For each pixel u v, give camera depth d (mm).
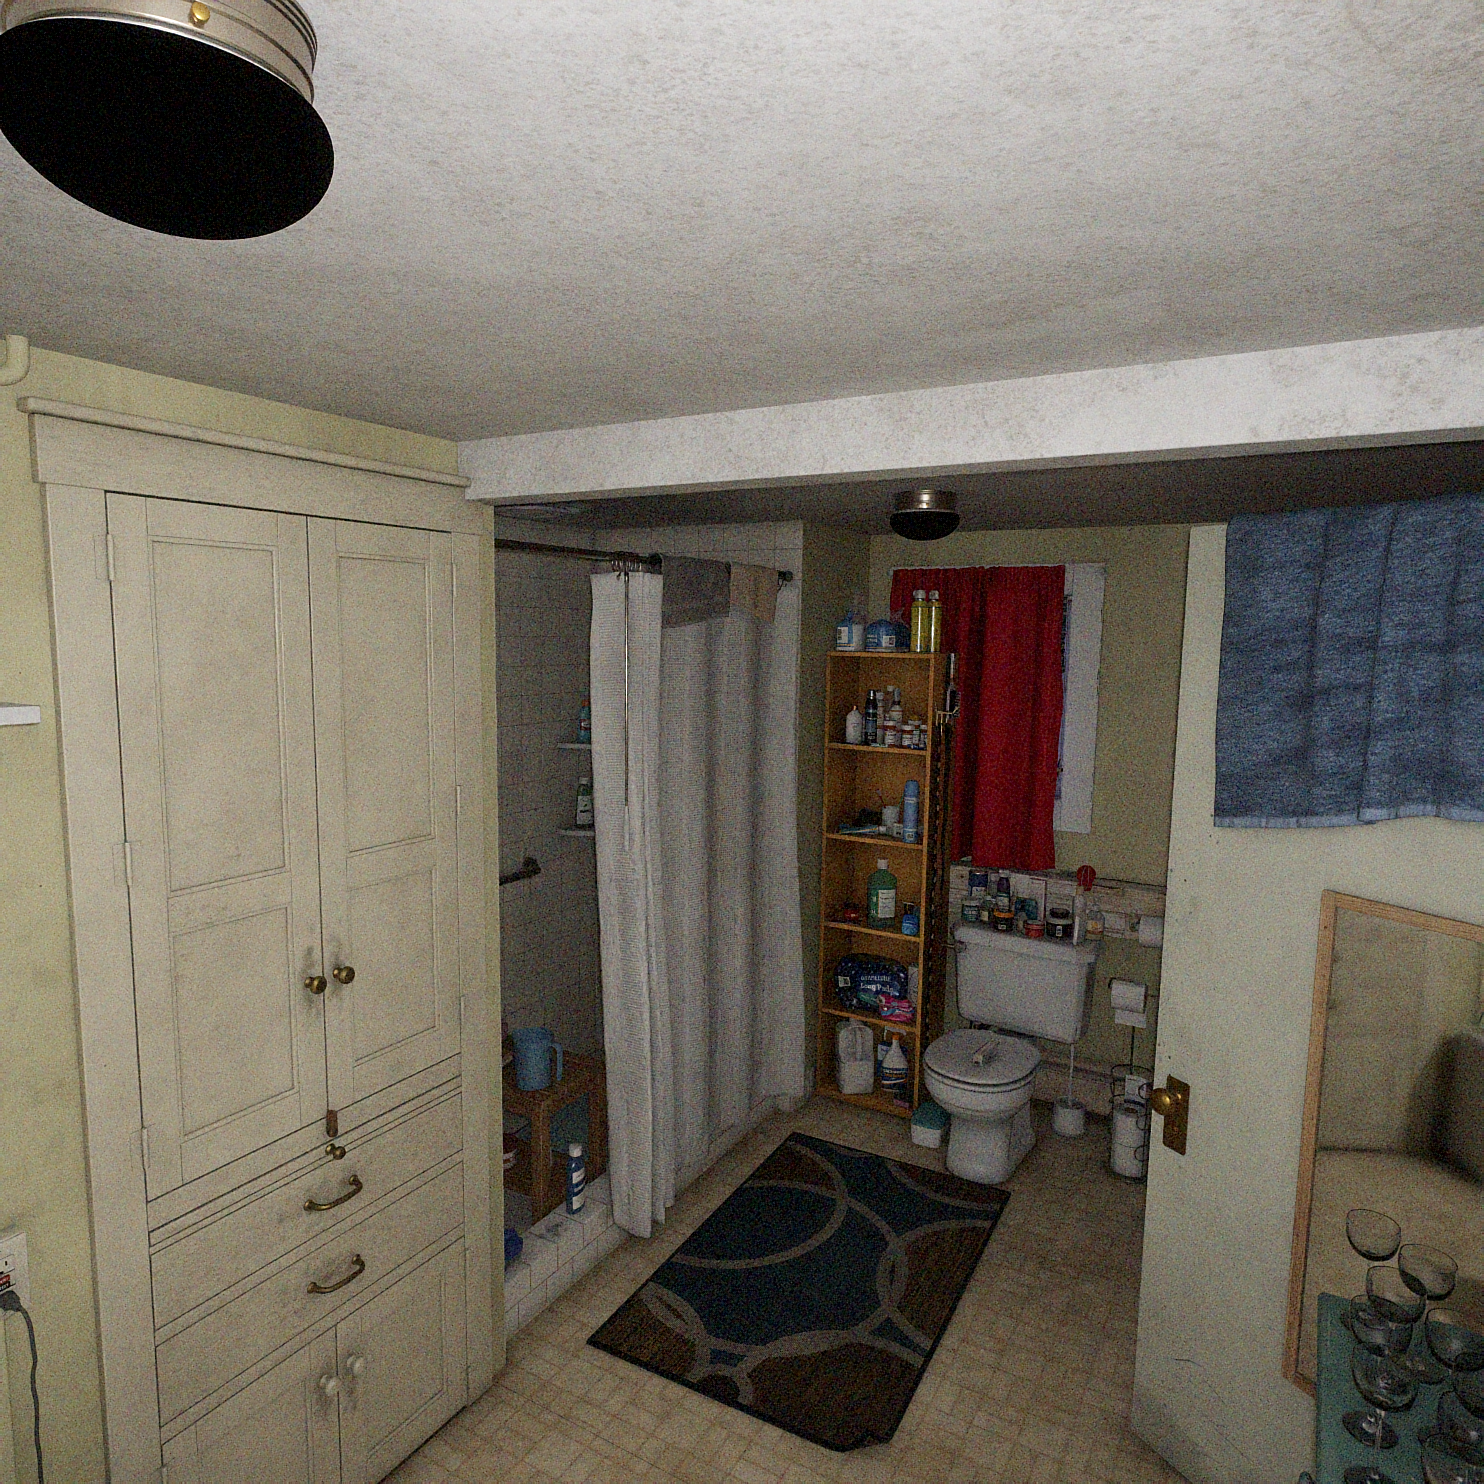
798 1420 2276
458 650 2120
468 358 1439
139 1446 1640
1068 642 3773
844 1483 2122
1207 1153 2053
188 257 1055
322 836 1860
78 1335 1562
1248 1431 1997
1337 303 1148
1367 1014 1749
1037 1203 3175
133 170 589
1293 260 1019
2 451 1388
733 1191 3218
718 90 713
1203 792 2025
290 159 620
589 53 669
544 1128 2806
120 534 1512
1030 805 3709
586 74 695
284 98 600
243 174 609
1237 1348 2011
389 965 2030
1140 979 3653
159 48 550
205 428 1594
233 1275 1766
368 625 1926
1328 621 1744
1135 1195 3228
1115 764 3626
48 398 1433
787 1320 2605
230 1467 1797
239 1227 1769
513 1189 2927
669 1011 2903
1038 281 1091
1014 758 3731
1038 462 1542
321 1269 1929
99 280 1131
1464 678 1574
